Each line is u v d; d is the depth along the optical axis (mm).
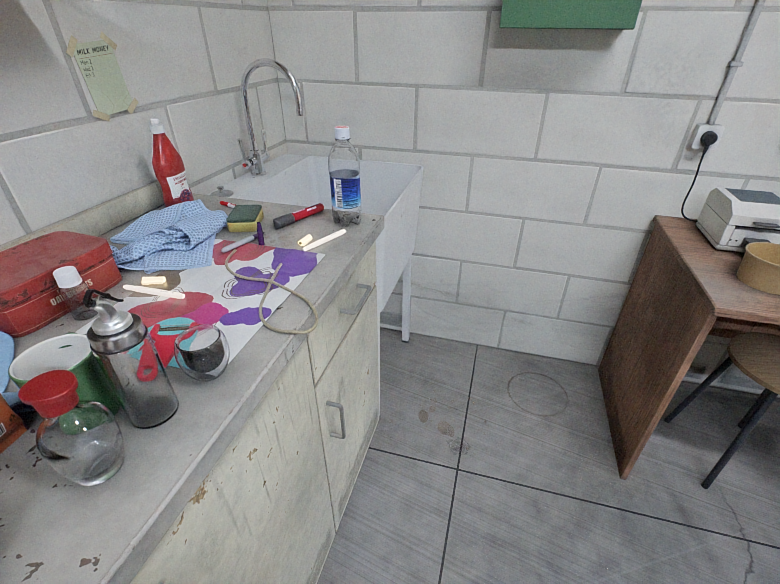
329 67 1489
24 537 383
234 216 943
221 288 741
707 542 1238
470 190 1597
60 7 805
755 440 1546
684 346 1112
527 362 1894
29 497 415
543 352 1918
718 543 1236
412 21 1344
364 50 1428
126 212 980
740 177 1338
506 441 1533
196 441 473
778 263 1088
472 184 1581
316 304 710
